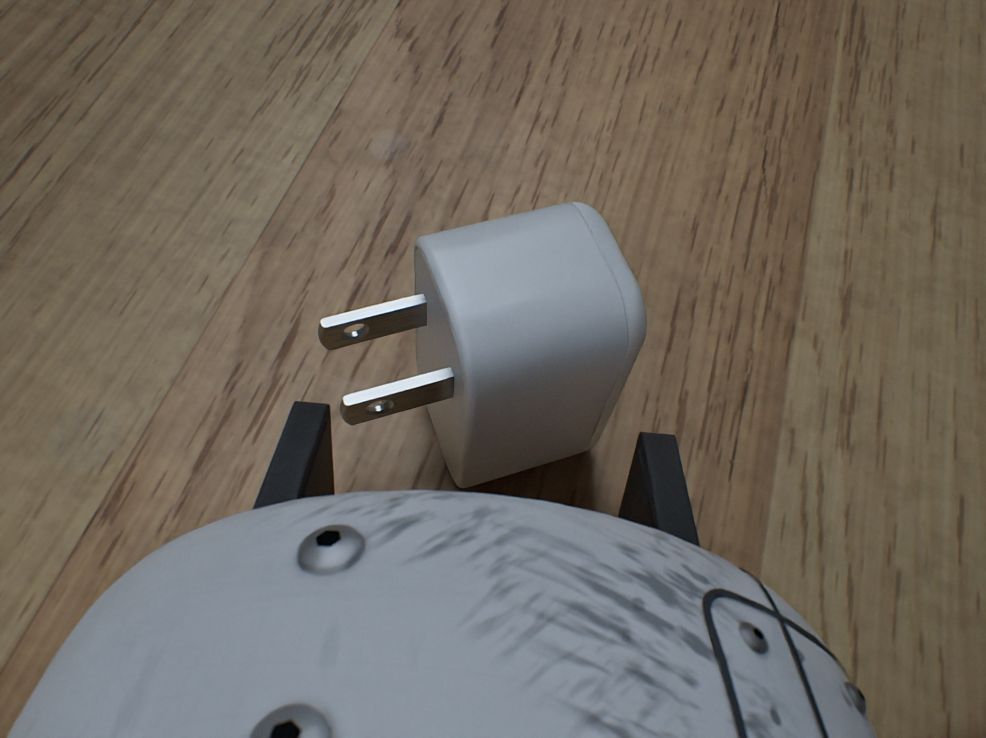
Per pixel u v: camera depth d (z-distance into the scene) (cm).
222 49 18.8
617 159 17.8
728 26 20.3
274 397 14.4
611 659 5.2
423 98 18.4
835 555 13.6
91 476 13.5
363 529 6.1
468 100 18.5
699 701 5.2
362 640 5.2
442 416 12.8
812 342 15.7
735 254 16.7
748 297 16.2
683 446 14.5
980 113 19.3
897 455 14.6
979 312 16.4
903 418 15.0
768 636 6.1
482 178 17.3
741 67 19.6
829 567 13.5
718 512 13.9
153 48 18.7
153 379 14.5
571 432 12.5
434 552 5.8
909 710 12.5
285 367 14.8
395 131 17.8
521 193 17.2
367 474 13.8
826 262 16.8
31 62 18.2
